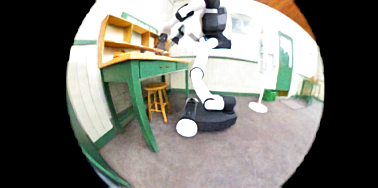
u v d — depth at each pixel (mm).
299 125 471
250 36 1481
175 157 494
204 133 785
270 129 664
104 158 223
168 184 264
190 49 1776
